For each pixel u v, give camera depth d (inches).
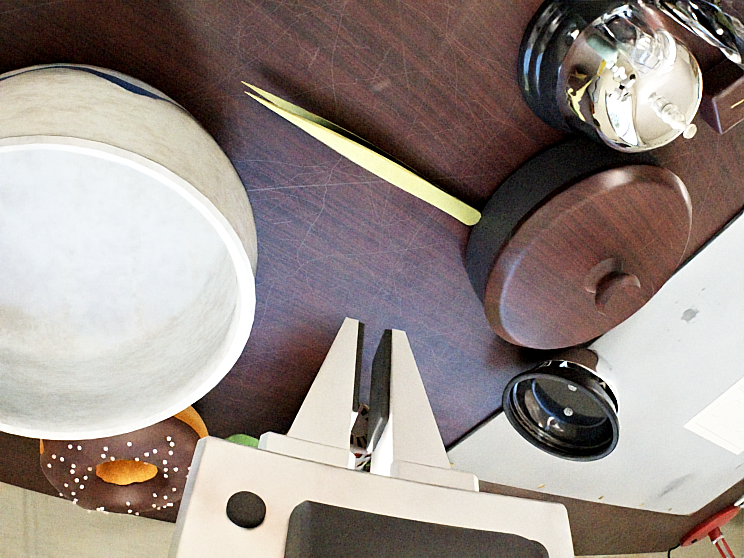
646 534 41.02
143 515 16.64
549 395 16.72
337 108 9.69
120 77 6.98
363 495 3.91
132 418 9.43
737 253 16.62
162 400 9.51
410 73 9.64
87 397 9.88
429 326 14.37
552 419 17.16
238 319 8.60
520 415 17.11
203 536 3.31
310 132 9.12
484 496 4.17
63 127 5.97
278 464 3.90
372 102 9.81
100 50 7.64
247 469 3.79
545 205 10.82
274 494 3.71
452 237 12.57
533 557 3.05
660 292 16.52
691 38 10.69
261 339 12.89
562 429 17.04
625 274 11.68
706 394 23.75
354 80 9.42
